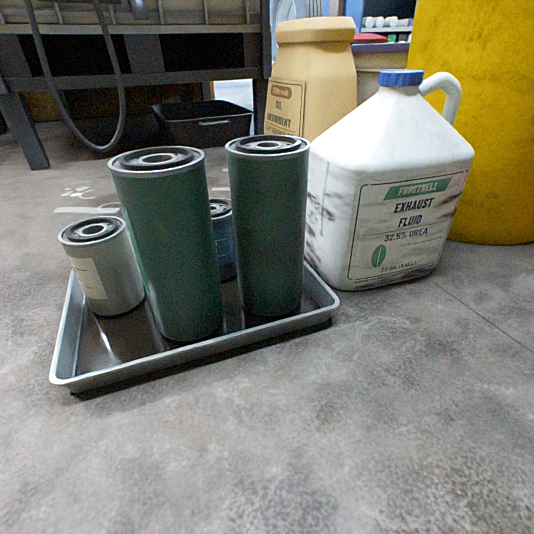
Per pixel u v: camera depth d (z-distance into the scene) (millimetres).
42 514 314
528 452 349
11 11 1005
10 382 442
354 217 500
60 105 992
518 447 354
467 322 513
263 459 351
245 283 503
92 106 2171
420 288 587
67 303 517
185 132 1373
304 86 849
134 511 314
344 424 380
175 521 306
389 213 503
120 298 522
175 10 1154
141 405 408
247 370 448
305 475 336
